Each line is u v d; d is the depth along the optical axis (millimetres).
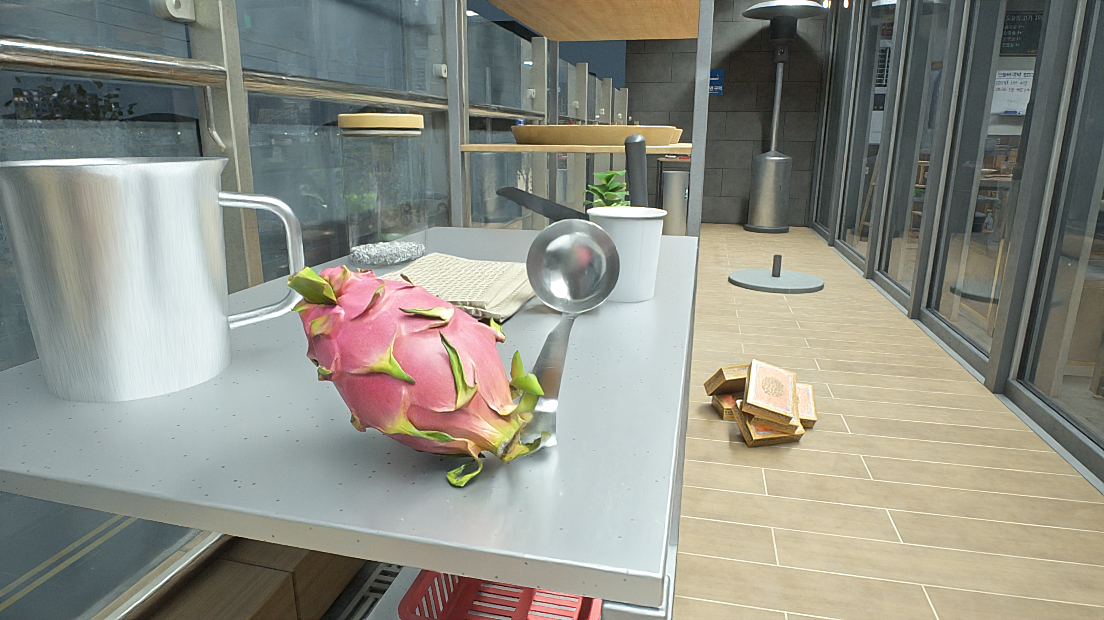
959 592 1319
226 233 1122
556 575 242
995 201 4587
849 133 5350
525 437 314
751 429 1949
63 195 341
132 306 370
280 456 318
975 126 3068
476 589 1038
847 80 5275
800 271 4572
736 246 5611
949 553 1447
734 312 3481
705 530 1540
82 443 328
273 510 271
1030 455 1900
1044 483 1742
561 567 241
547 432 282
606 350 480
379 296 288
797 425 1925
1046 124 2113
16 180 338
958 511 1613
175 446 326
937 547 1469
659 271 765
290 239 434
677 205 6033
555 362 373
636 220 595
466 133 2119
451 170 1191
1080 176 2127
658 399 391
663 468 309
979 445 1966
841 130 5401
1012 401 2283
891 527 1548
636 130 1183
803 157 6738
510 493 287
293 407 376
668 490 290
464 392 281
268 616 1053
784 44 6083
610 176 2074
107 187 348
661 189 6779
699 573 1386
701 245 5649
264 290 660
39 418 356
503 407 294
